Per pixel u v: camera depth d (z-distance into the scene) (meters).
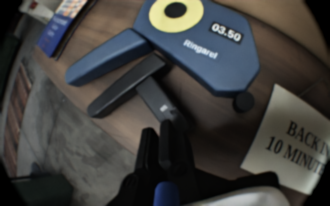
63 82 0.236
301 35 0.120
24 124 1.681
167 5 0.154
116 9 0.226
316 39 0.103
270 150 0.136
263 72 0.152
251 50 0.126
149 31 0.158
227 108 0.160
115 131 0.192
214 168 0.154
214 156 0.156
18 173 1.721
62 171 1.310
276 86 0.143
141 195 0.071
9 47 1.913
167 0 0.157
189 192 0.057
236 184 0.056
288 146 0.129
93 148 1.219
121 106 0.194
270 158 0.134
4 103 2.232
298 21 0.107
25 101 1.729
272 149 0.135
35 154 1.508
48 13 0.475
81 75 0.184
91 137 1.239
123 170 1.117
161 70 0.162
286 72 0.143
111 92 0.168
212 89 0.139
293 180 0.118
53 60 0.258
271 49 0.152
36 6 0.598
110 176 1.141
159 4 0.159
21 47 2.222
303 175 0.114
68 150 1.307
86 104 0.212
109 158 1.164
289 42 0.144
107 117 0.198
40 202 0.801
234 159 0.150
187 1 0.150
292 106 0.134
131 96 0.179
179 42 0.146
